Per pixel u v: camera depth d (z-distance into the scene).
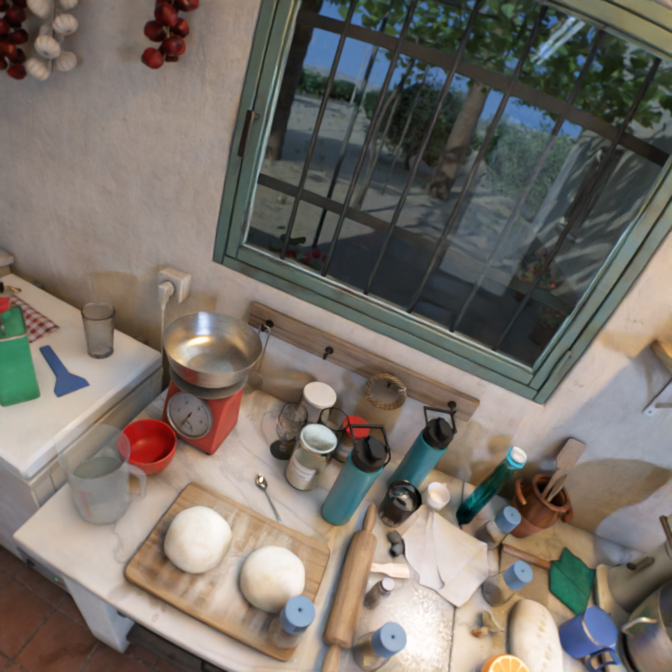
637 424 0.836
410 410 1.005
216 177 0.856
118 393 0.922
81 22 0.757
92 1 0.726
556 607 0.799
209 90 0.765
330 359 0.978
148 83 0.791
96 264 1.092
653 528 0.961
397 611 0.713
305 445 0.811
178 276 0.979
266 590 0.616
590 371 0.814
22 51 0.784
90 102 0.850
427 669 0.631
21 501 0.783
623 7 0.503
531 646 0.663
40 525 0.627
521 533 0.919
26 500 0.764
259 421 1.020
